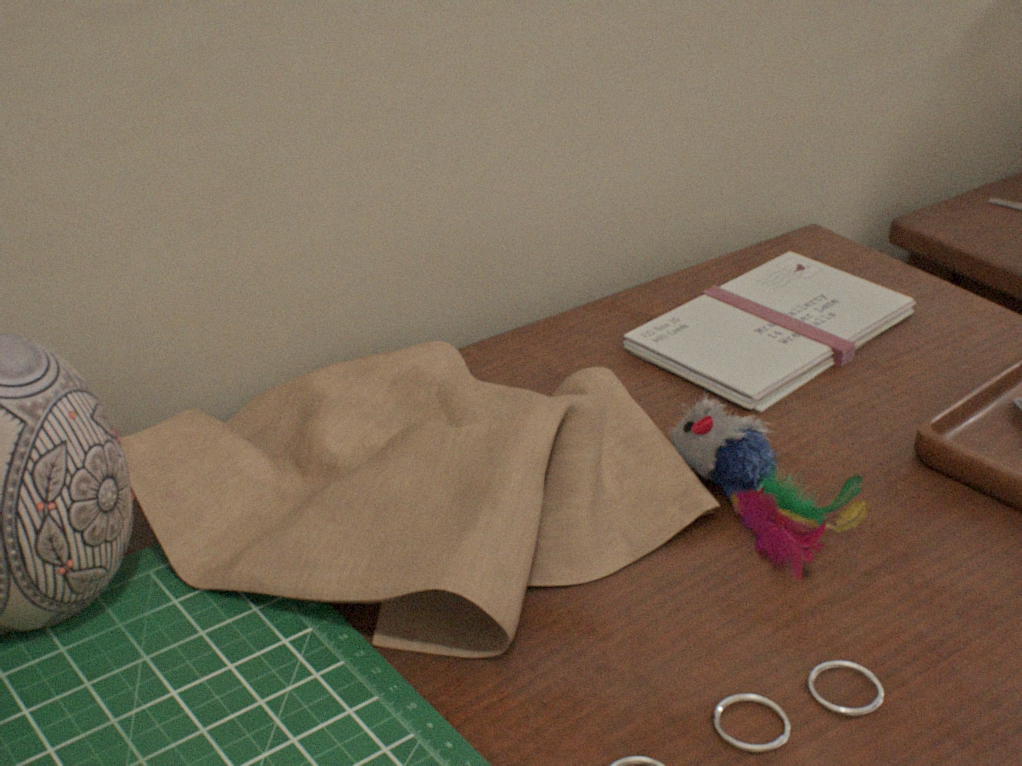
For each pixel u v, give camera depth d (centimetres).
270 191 69.9
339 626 57.5
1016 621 58.9
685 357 76.2
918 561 62.4
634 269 89.8
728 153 90.6
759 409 73.1
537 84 77.8
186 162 66.2
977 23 101.7
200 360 71.7
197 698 53.7
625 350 78.8
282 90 67.8
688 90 85.7
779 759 51.8
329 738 52.0
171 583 59.7
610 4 78.6
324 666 55.4
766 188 94.7
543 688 54.9
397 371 72.1
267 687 54.3
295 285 73.4
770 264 86.6
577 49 78.5
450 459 59.4
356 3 68.2
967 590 60.6
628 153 84.8
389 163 73.8
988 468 65.9
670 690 54.9
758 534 63.7
